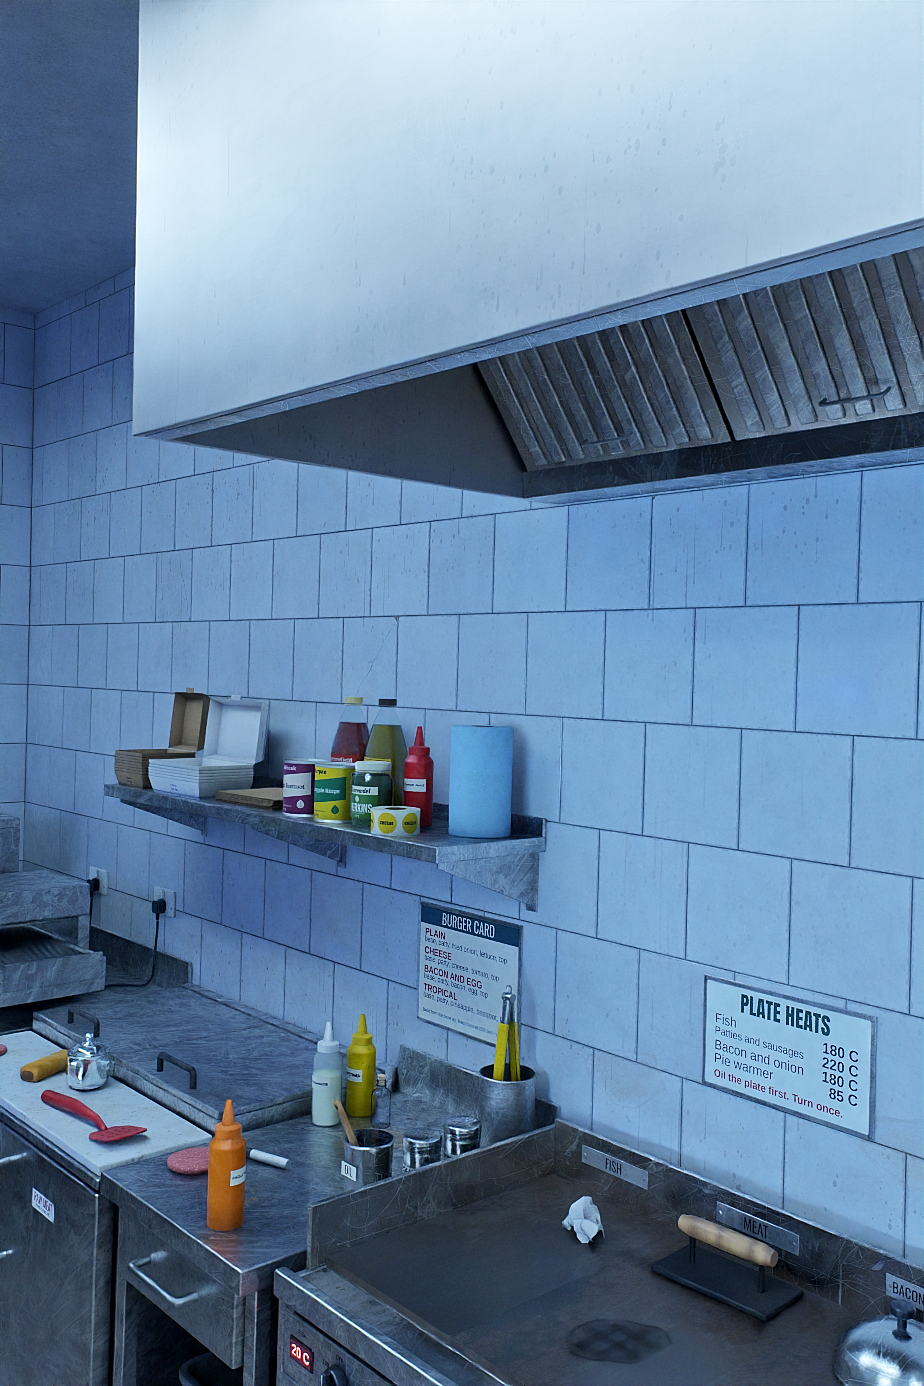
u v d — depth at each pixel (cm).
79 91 257.7
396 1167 225.8
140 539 363.0
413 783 243.4
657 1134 215.5
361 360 136.5
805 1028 193.1
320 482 294.6
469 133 123.5
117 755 313.2
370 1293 183.0
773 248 96.5
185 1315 201.4
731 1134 204.0
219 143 159.8
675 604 213.9
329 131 141.5
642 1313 177.1
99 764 381.3
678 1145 212.0
